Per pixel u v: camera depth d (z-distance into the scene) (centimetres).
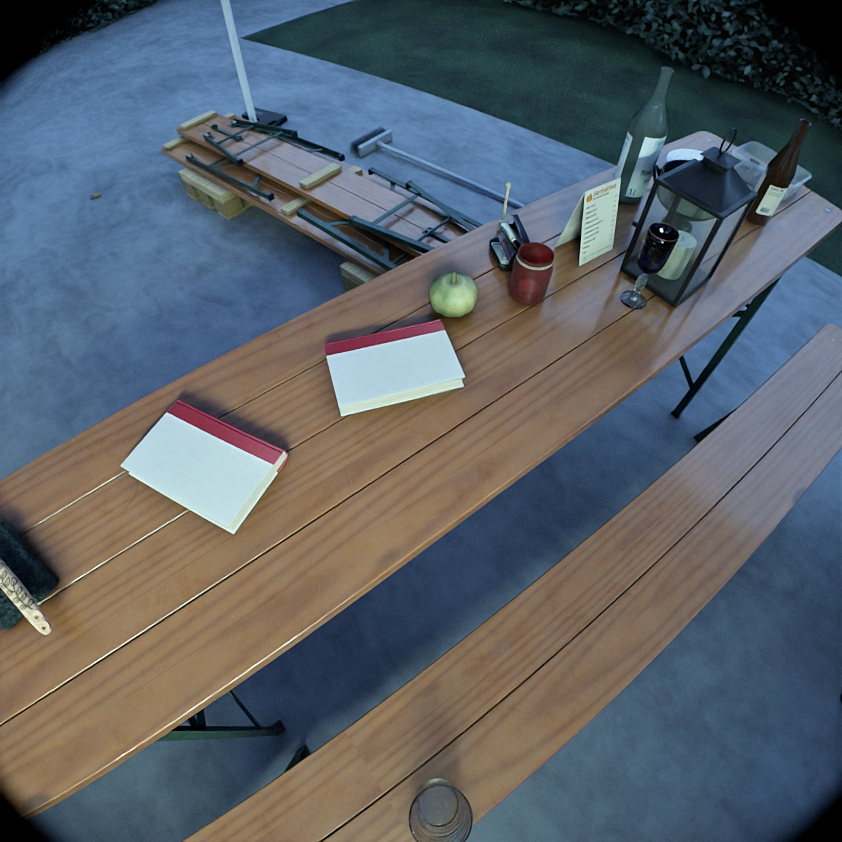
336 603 62.5
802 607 133.9
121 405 173.4
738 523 99.4
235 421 77.4
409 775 76.5
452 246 100.5
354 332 87.6
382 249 192.4
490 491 70.9
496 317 89.6
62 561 64.8
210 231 228.1
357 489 71.1
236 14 432.4
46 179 264.9
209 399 79.8
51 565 64.4
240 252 218.9
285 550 66.2
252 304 200.4
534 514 151.0
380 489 71.1
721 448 109.3
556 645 87.3
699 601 91.0
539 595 92.1
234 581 63.9
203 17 435.2
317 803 73.8
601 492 154.9
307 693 124.2
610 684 83.5
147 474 69.2
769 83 332.3
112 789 109.5
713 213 74.5
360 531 67.7
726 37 314.3
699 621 133.1
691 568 94.5
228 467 69.8
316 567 65.0
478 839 106.3
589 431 167.2
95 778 51.9
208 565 65.0
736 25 300.8
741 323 130.2
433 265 97.3
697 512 100.9
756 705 120.3
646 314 90.2
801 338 192.1
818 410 115.2
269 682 125.4
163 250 221.2
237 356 84.7
